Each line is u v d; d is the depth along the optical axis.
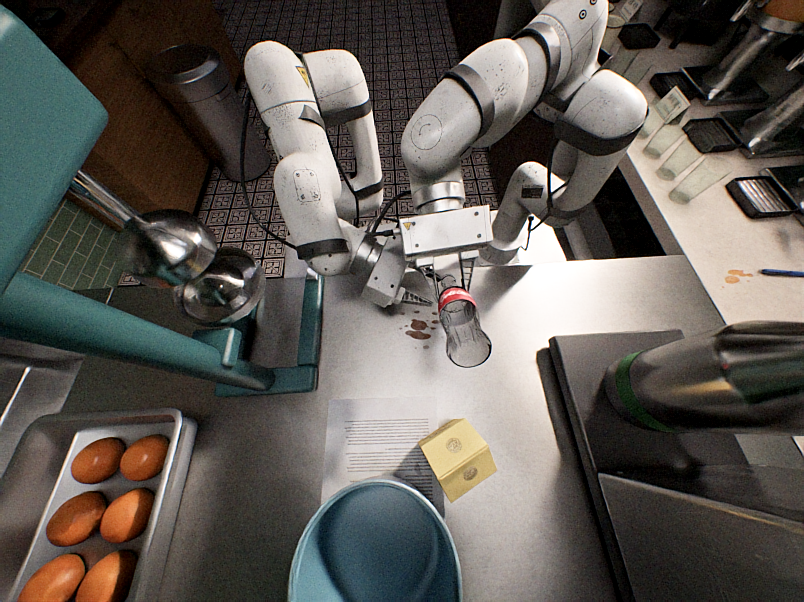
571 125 0.388
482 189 1.932
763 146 0.732
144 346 0.254
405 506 0.442
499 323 0.567
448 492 0.351
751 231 0.645
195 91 1.472
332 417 0.501
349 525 0.434
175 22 1.735
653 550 0.327
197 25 1.935
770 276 0.596
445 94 0.299
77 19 1.171
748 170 0.723
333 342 0.560
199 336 0.370
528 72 0.320
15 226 0.160
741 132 0.757
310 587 0.350
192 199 1.782
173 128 1.663
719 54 0.944
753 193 0.671
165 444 0.476
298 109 0.344
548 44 0.305
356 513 0.440
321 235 0.376
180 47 1.536
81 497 0.439
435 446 0.378
